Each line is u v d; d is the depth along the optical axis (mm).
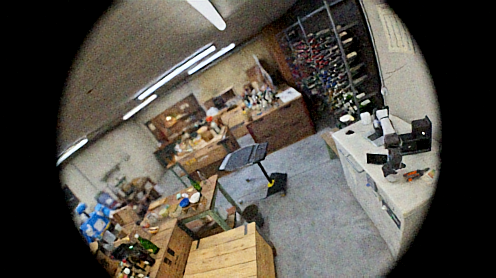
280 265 1712
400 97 1378
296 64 3431
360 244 1484
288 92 3492
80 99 1015
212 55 3713
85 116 1527
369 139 1360
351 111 1843
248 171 3484
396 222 952
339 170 2363
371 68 1539
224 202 3057
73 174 3199
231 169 2386
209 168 3696
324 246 1654
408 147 1049
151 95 4023
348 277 1307
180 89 5302
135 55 1025
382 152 1208
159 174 5810
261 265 1380
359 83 1678
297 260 1672
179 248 1669
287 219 2152
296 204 2273
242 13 1599
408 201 836
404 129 1252
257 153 2427
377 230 1496
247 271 1286
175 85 5240
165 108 5578
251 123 3280
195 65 3719
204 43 2013
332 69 2022
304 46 2347
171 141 5601
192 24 1131
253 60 4938
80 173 3380
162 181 5445
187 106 5519
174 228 1743
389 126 928
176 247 1641
